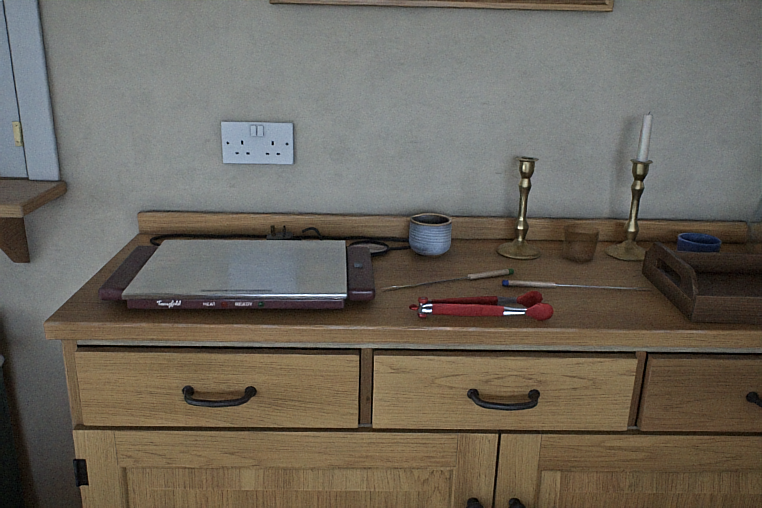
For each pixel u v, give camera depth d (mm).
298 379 1049
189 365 1038
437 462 1099
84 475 1094
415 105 1378
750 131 1407
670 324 1043
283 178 1422
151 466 1094
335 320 1029
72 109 1369
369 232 1425
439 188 1434
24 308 1505
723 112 1393
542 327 1022
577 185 1437
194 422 1070
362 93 1369
